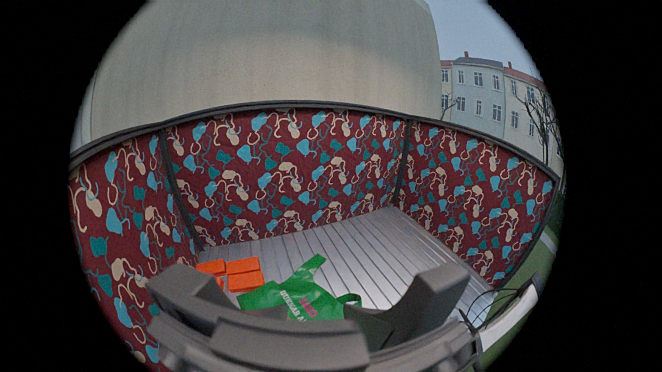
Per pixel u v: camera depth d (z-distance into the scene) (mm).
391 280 522
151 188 311
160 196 363
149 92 310
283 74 553
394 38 600
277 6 361
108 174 107
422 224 812
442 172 650
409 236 753
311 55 548
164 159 394
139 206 236
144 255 206
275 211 713
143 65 210
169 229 386
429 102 913
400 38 607
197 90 438
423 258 597
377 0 425
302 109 567
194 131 436
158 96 349
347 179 794
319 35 505
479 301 261
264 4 333
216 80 456
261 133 548
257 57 476
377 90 734
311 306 430
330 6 422
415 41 638
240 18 340
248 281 476
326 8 426
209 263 514
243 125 509
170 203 429
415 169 829
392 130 776
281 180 661
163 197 383
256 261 570
